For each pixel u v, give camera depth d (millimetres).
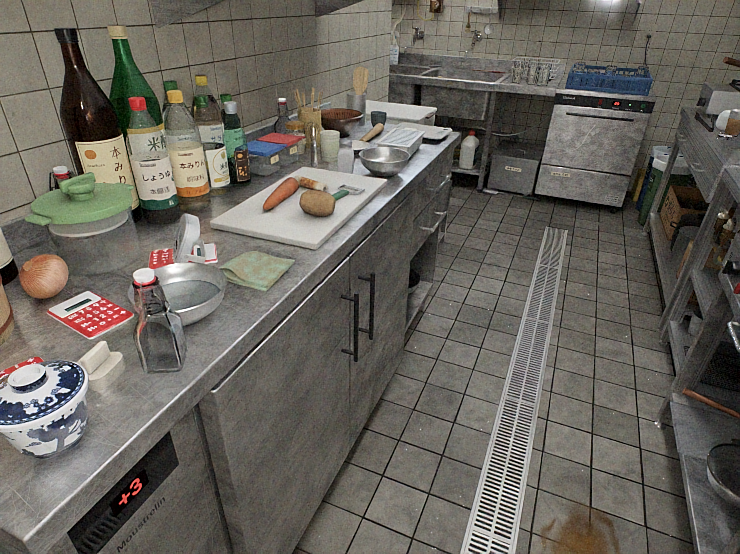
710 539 1182
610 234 3108
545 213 3386
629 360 2030
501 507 1432
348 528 1364
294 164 1487
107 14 1045
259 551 988
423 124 2055
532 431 1685
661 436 1681
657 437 1676
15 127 924
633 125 3064
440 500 1447
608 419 1743
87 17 1005
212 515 870
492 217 3298
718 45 3168
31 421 491
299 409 1014
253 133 1588
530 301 2402
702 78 3283
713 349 1579
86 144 960
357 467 1540
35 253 959
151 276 607
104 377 638
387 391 1836
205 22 1310
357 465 1548
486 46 3709
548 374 1941
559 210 3437
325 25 1887
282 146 1388
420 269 2241
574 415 1756
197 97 1124
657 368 1991
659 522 1404
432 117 2159
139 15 1117
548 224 3220
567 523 1394
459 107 3471
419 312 2296
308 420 1075
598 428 1705
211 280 829
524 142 3906
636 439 1667
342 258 1048
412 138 1594
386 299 1432
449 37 3782
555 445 1636
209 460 820
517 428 1697
